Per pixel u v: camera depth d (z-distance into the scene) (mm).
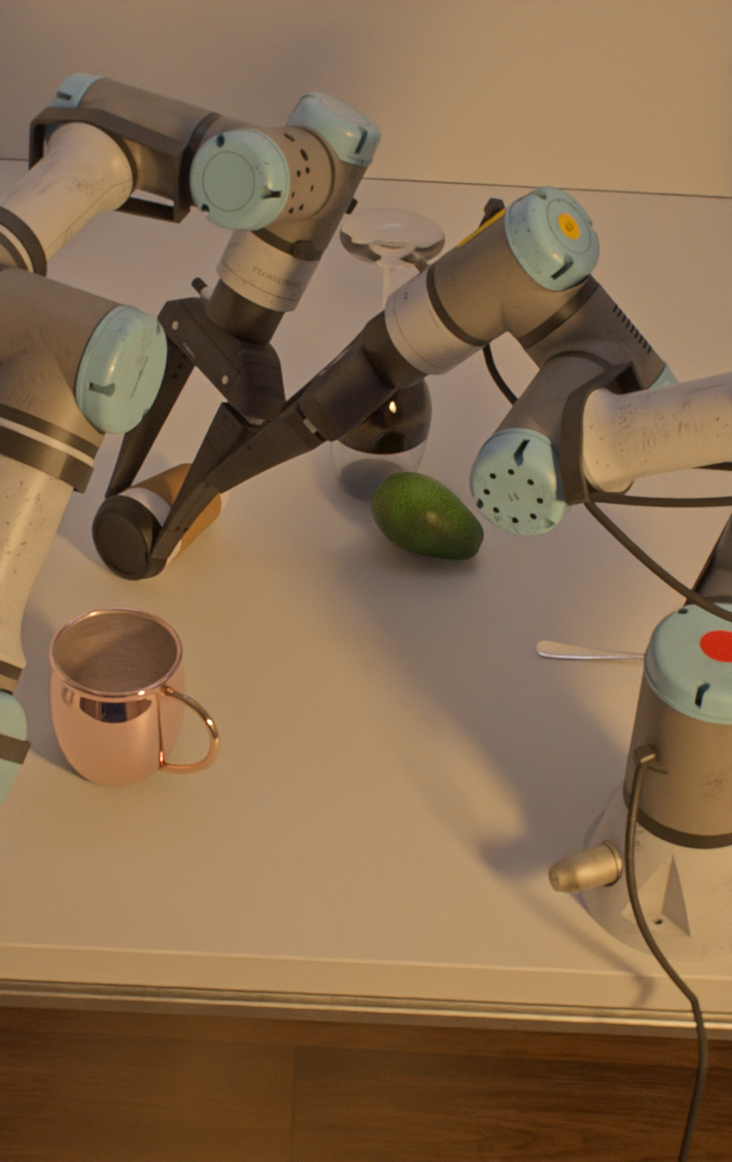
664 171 2205
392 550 1802
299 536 1809
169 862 1547
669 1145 2309
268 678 1686
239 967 1497
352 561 1789
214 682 1680
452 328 1502
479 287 1475
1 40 2133
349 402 1543
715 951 1502
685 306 2077
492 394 1962
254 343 1664
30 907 1511
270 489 1851
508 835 1581
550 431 1395
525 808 1600
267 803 1592
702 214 2196
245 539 1803
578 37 2121
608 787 1620
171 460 1873
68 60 2144
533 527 1408
